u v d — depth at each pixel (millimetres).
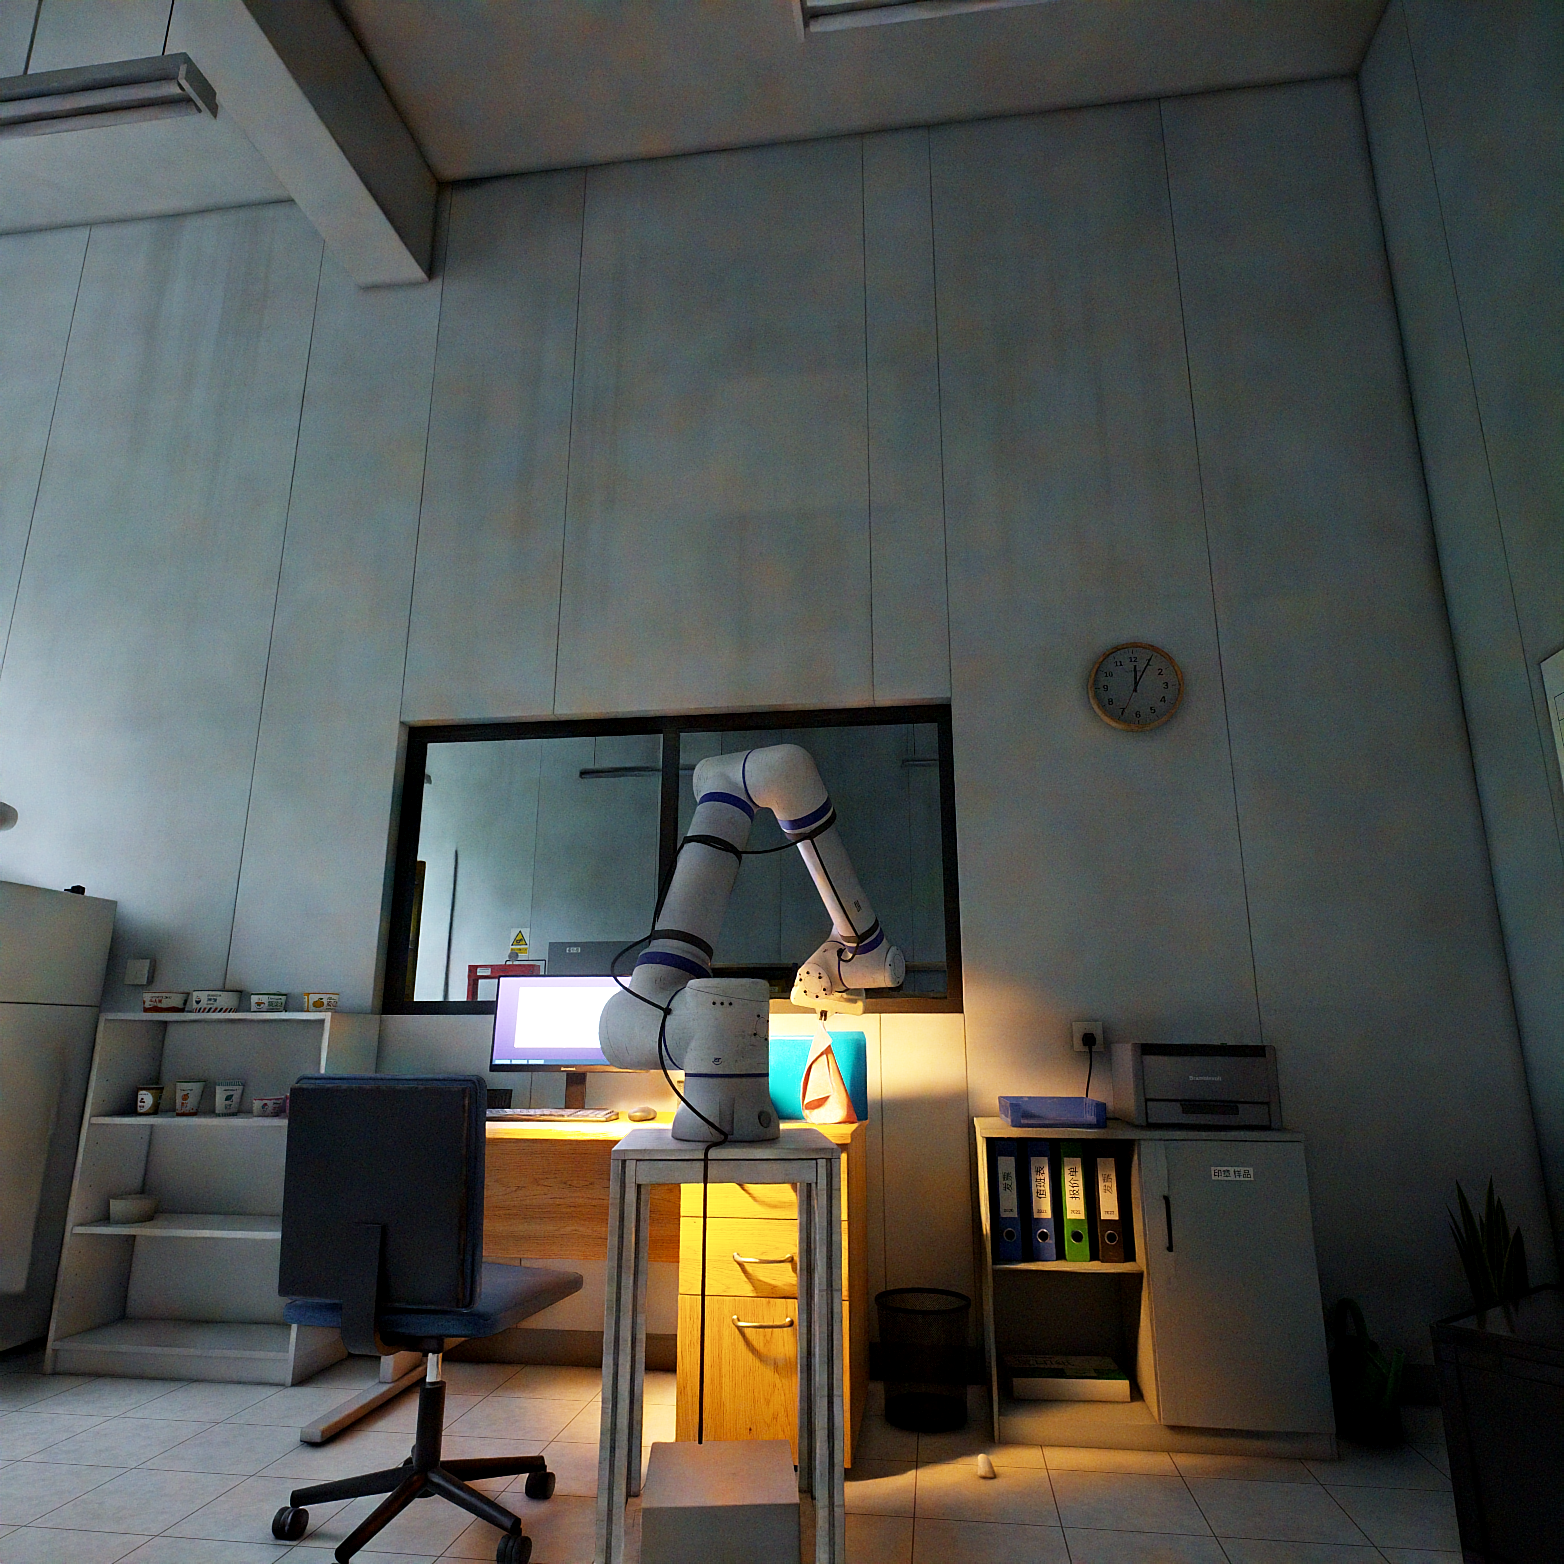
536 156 4255
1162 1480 2335
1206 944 3199
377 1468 2395
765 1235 2466
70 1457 2457
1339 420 3559
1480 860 3148
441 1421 2124
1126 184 3910
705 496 3833
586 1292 3203
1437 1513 2173
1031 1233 2760
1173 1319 2549
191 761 3862
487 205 4318
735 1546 1618
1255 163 3854
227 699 3906
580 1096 3182
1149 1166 2641
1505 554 3010
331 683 3860
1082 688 3454
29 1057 3313
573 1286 2277
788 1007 3400
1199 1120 2703
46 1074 3374
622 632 3744
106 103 2209
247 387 4259
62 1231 3415
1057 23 3698
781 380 3910
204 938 3677
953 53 3810
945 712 3572
